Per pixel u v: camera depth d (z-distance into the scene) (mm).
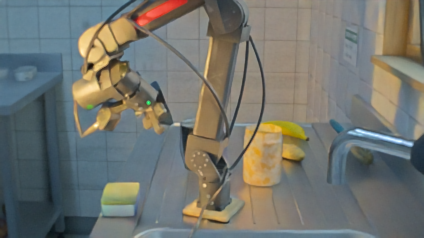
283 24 2564
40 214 2593
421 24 388
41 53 2578
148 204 1086
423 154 400
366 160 1265
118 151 2721
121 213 1010
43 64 2589
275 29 2570
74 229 2826
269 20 2559
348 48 1795
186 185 1181
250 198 1119
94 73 1016
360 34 1652
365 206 1072
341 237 968
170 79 2630
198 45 2589
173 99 2654
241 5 930
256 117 2677
